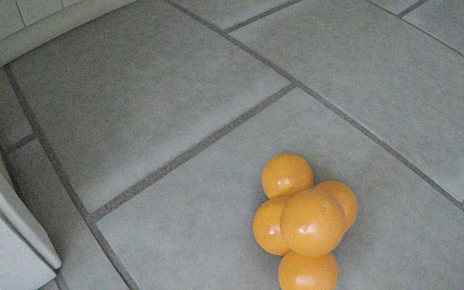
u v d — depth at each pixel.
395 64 0.731
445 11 0.928
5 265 0.346
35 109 0.639
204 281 0.432
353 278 0.430
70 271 0.435
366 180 0.531
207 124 0.608
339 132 0.596
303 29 0.811
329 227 0.342
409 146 0.575
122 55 0.744
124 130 0.600
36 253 0.384
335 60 0.732
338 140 0.584
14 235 0.334
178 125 0.607
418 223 0.477
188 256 0.455
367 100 0.650
